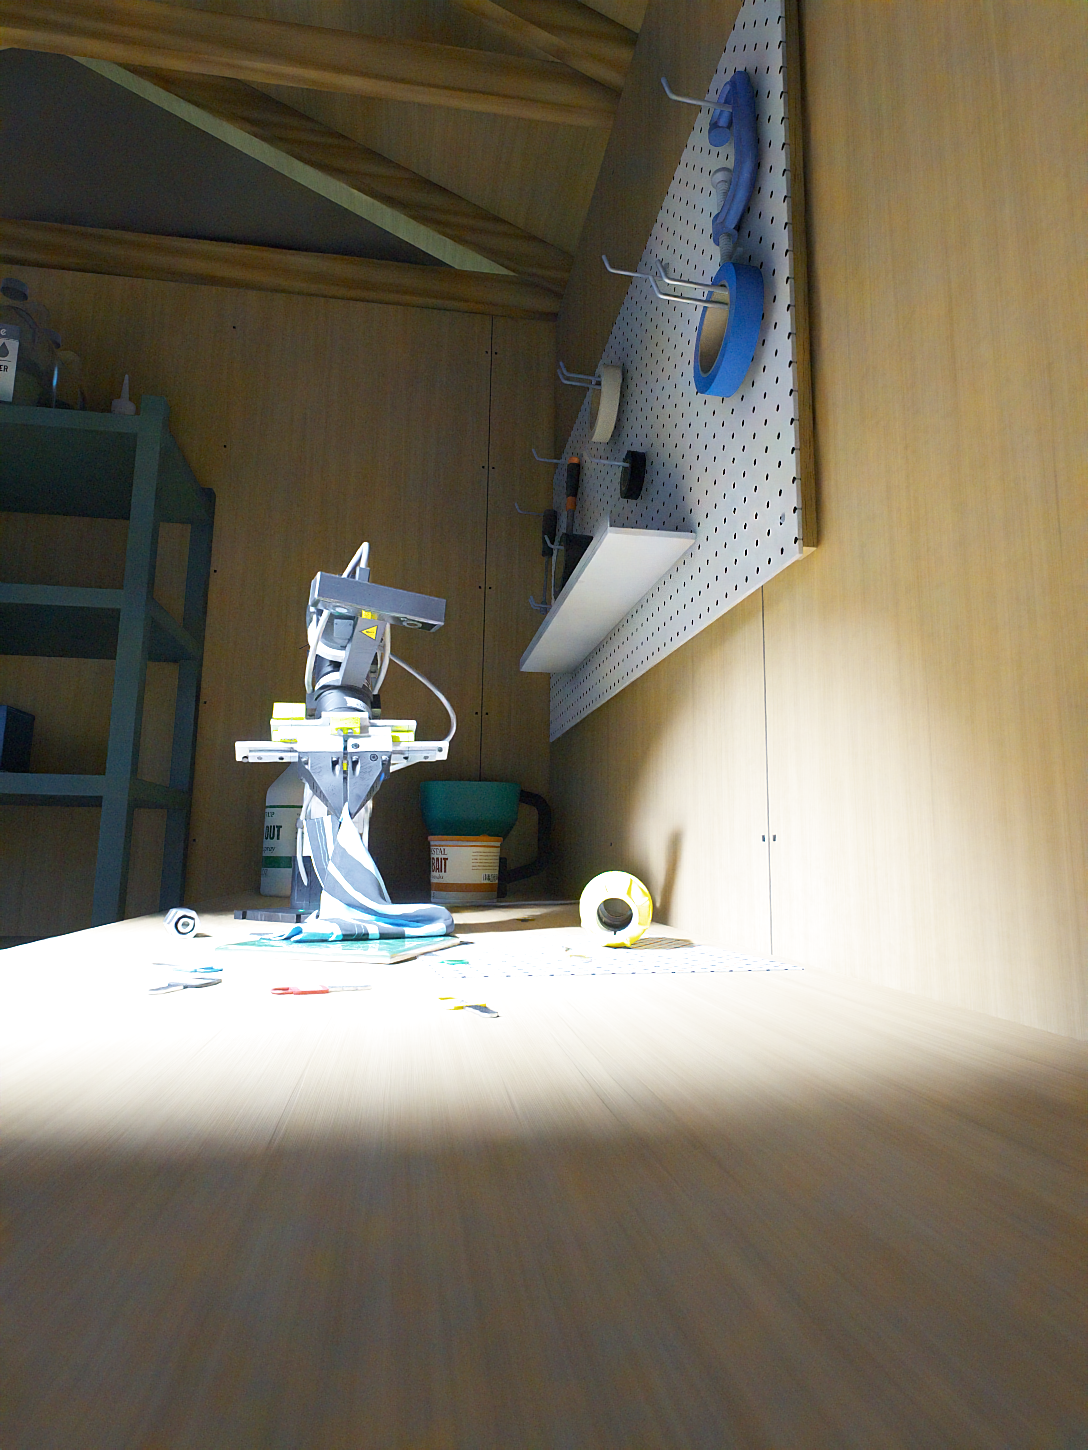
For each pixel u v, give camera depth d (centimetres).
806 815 71.4
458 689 200.3
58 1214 19.6
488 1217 19.8
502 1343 14.7
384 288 208.9
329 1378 13.6
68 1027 39.8
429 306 212.9
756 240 80.3
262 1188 21.3
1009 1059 36.6
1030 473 46.9
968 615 51.6
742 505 81.1
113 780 144.4
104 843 142.7
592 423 136.1
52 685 187.5
